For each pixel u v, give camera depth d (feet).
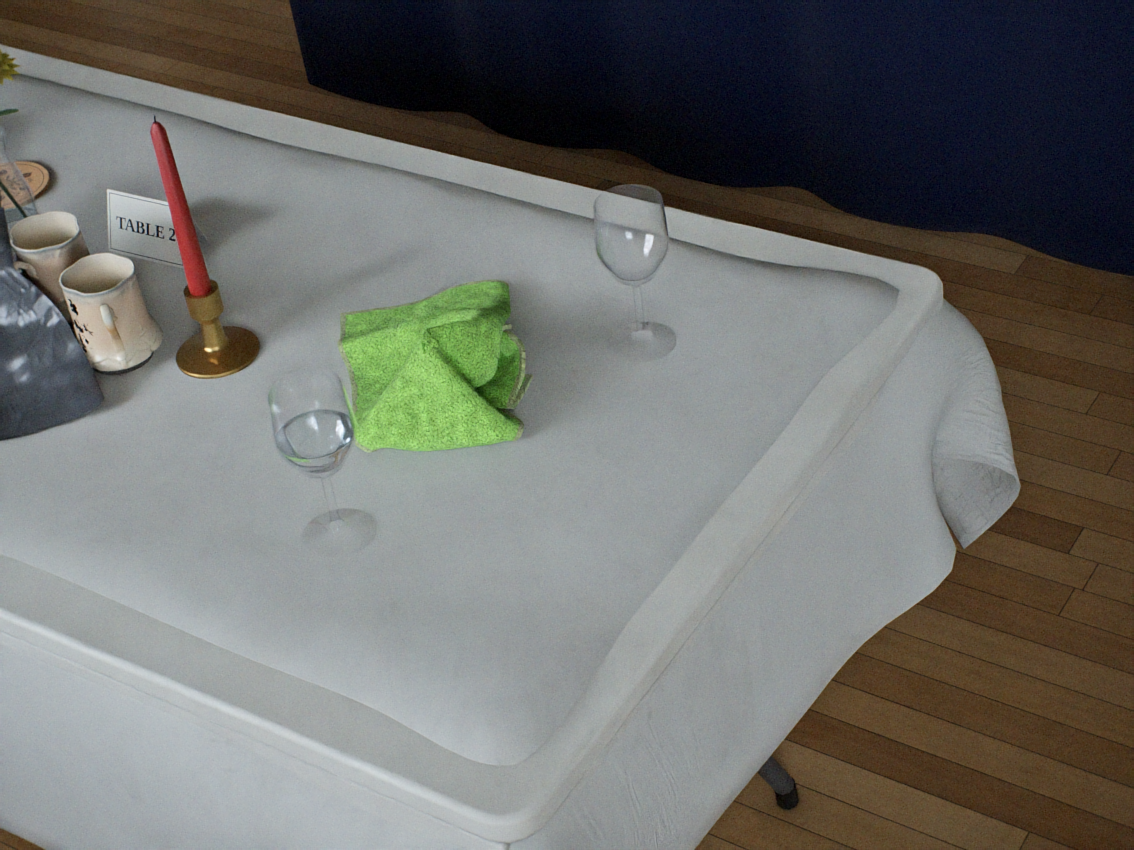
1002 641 8.360
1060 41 9.455
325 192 6.995
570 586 5.266
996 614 8.486
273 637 5.256
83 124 7.569
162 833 5.643
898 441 6.041
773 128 10.848
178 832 5.574
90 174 7.308
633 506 5.486
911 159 10.343
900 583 5.999
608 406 5.890
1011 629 8.408
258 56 13.275
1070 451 9.251
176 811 5.473
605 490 5.569
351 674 5.118
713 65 10.662
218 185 7.131
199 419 6.073
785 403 5.792
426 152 7.180
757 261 6.396
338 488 5.738
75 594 5.514
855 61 10.157
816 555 5.734
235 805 5.266
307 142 7.332
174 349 6.380
